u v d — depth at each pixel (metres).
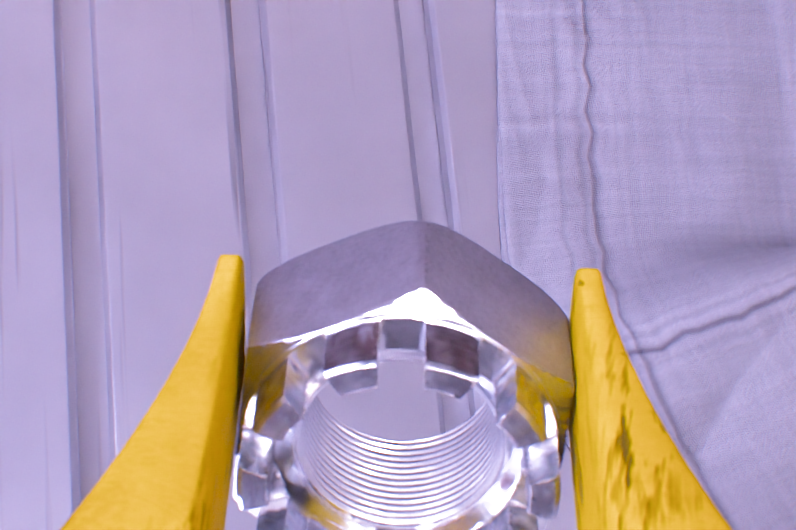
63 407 0.478
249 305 0.492
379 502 0.288
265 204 0.515
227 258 0.279
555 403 0.271
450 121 0.515
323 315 0.268
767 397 0.486
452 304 0.265
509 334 0.270
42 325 0.485
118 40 0.516
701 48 0.526
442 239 0.278
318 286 0.276
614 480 0.239
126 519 0.229
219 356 0.258
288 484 0.280
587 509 0.253
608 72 0.522
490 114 0.517
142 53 0.515
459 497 0.285
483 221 0.505
